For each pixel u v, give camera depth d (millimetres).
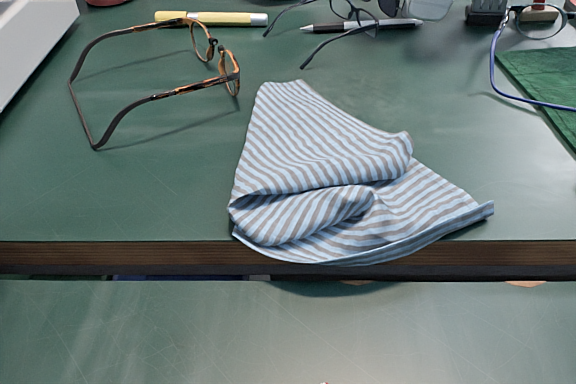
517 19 543
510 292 330
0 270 421
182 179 403
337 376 294
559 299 324
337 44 563
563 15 520
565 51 516
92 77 536
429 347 304
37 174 417
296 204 347
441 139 424
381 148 383
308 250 342
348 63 529
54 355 313
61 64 562
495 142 417
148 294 344
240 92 498
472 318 317
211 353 309
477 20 572
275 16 628
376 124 445
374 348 306
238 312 330
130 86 517
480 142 418
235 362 303
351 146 398
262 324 322
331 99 480
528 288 332
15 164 429
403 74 506
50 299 346
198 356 308
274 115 438
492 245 342
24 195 398
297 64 534
